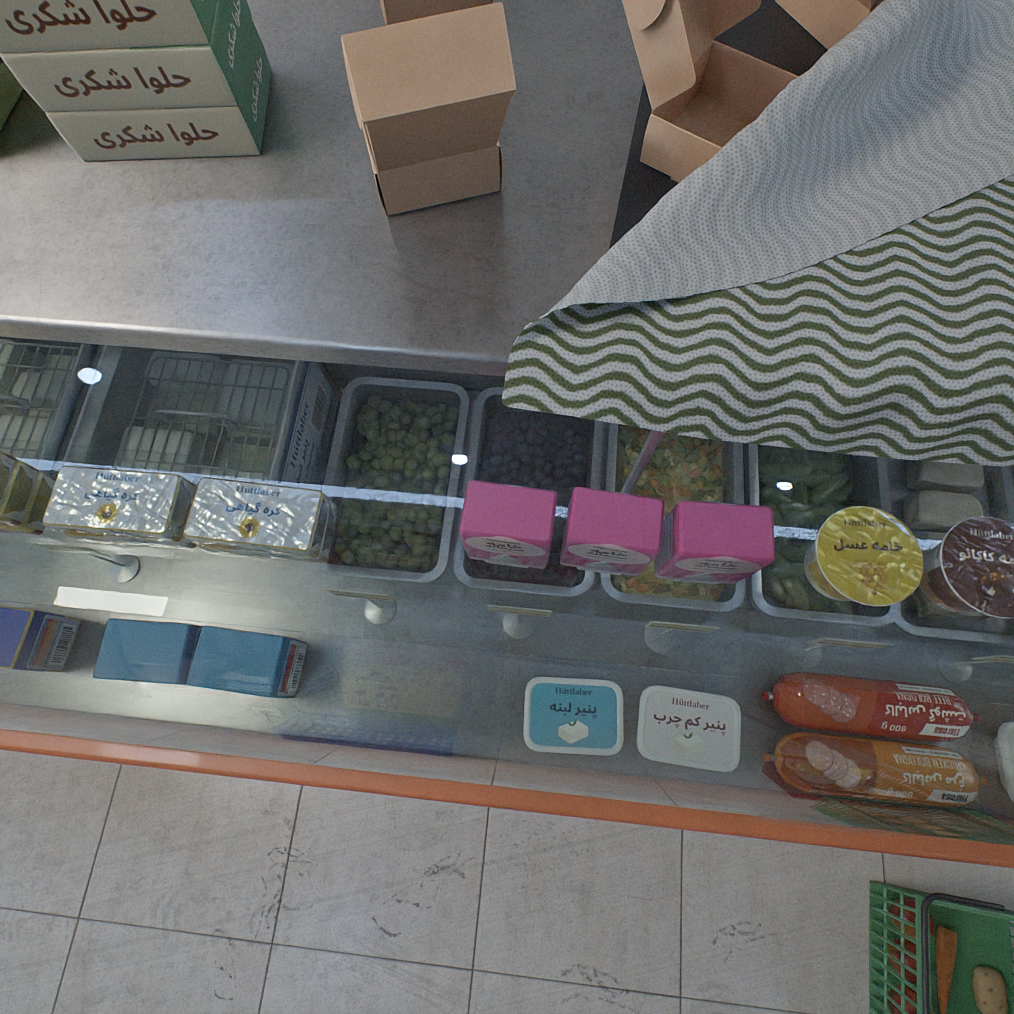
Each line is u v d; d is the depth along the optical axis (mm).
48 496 521
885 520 457
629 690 774
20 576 837
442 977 1232
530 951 1243
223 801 1343
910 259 323
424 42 246
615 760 749
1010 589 438
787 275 322
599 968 1231
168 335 327
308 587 825
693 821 699
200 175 359
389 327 323
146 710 778
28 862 1312
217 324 325
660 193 342
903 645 785
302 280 333
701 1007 1209
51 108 331
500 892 1277
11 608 735
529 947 1245
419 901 1275
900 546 450
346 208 349
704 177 307
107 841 1322
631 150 353
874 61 310
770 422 322
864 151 344
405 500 816
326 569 766
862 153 344
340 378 886
